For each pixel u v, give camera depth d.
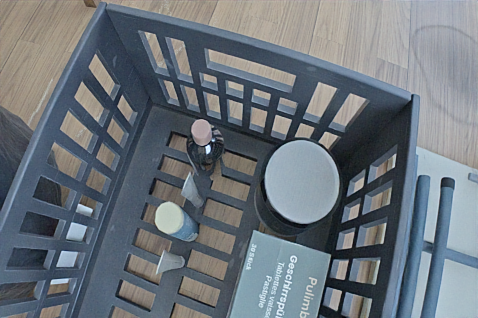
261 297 0.273
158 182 0.483
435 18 0.578
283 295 0.273
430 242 0.416
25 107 0.524
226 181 0.483
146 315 0.413
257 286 0.276
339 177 0.355
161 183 0.483
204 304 0.419
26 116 0.519
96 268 0.431
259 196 0.369
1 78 0.543
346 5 0.582
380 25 0.569
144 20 0.293
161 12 0.577
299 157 0.350
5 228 0.236
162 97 0.458
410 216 0.415
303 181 0.342
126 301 0.421
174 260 0.377
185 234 0.359
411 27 0.569
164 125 0.493
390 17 0.576
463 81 0.535
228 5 0.580
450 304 0.404
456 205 0.446
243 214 0.453
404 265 0.422
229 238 0.459
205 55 0.318
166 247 0.455
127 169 0.468
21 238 0.260
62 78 0.270
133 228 0.447
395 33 0.564
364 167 0.360
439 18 0.578
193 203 0.421
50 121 0.265
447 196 0.405
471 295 0.406
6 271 0.247
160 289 0.423
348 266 0.319
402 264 0.396
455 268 0.418
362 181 0.481
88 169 0.354
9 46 0.565
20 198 0.248
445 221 0.396
